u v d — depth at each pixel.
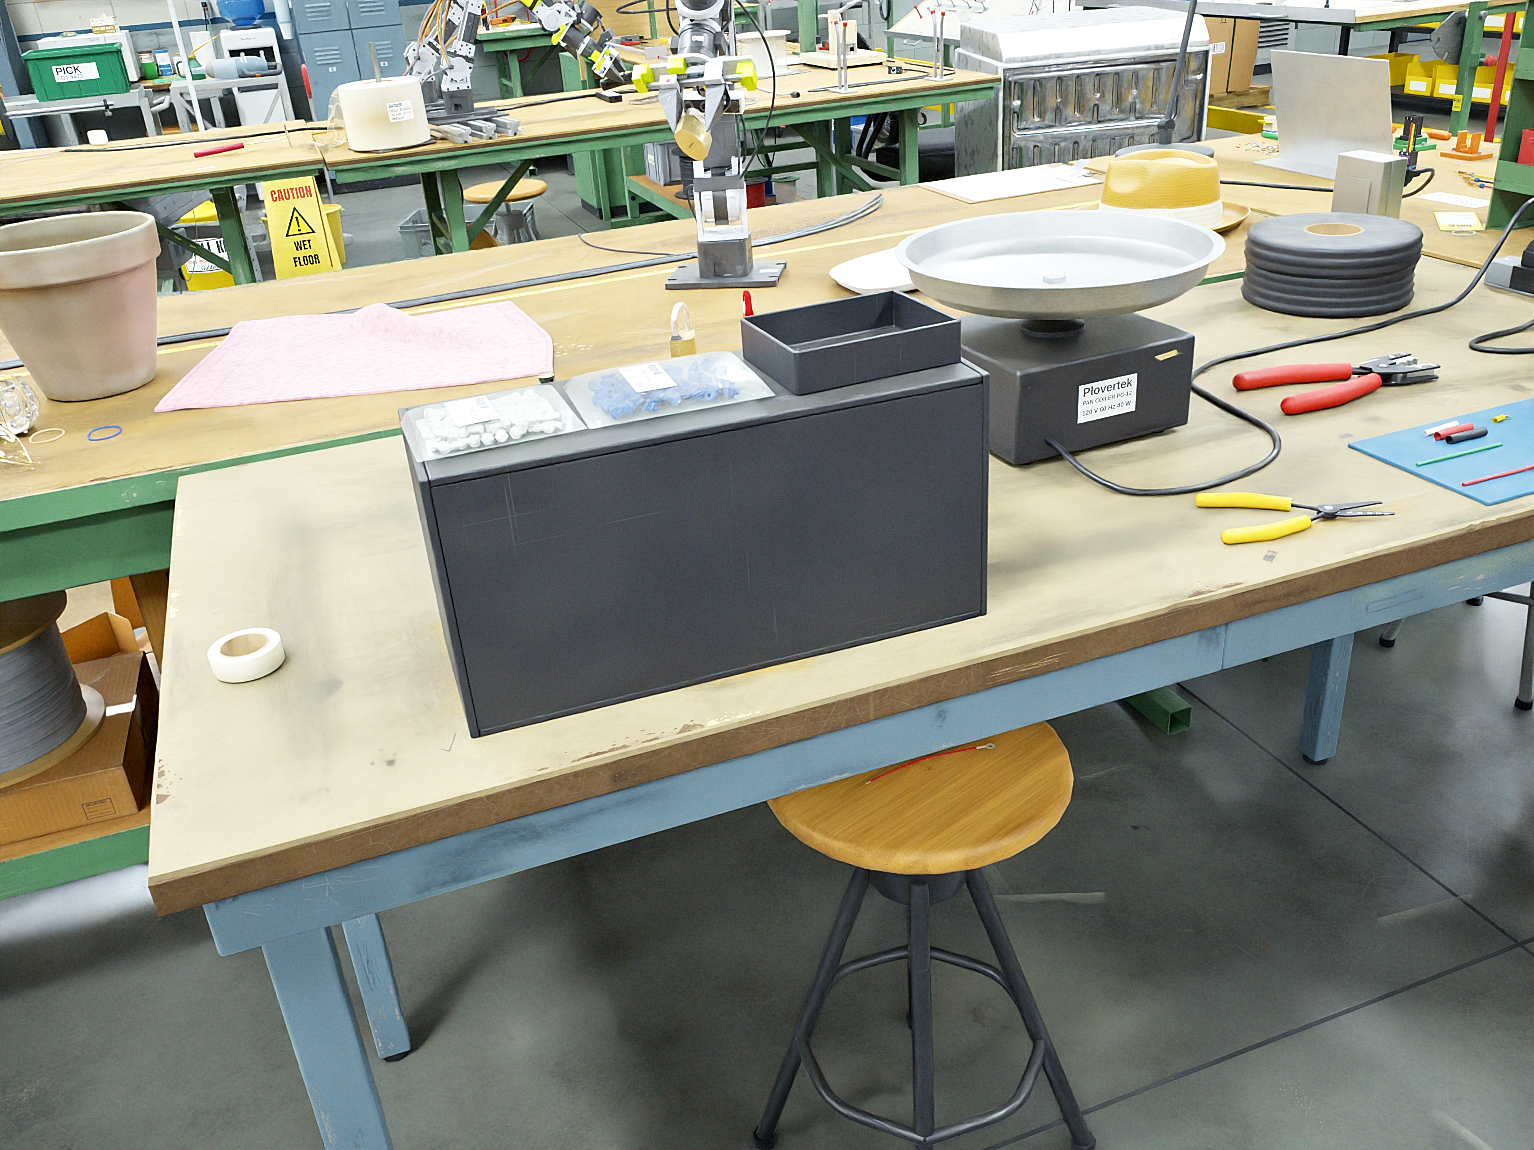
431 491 0.868
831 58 4.677
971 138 4.822
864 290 1.917
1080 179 2.579
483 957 2.003
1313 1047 1.738
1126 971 1.883
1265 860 2.072
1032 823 1.266
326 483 1.431
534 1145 1.688
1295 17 4.359
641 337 1.842
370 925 1.722
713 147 1.990
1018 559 1.150
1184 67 4.464
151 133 5.994
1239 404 1.445
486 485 0.879
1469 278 1.807
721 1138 1.677
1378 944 1.895
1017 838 1.254
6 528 1.466
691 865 2.161
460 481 0.872
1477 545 1.159
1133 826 2.169
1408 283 1.697
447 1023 1.887
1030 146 4.523
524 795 0.914
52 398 1.765
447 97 3.860
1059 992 1.856
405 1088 1.787
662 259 2.231
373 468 1.461
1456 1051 1.716
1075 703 1.114
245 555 1.276
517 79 8.019
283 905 0.923
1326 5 4.411
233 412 1.673
